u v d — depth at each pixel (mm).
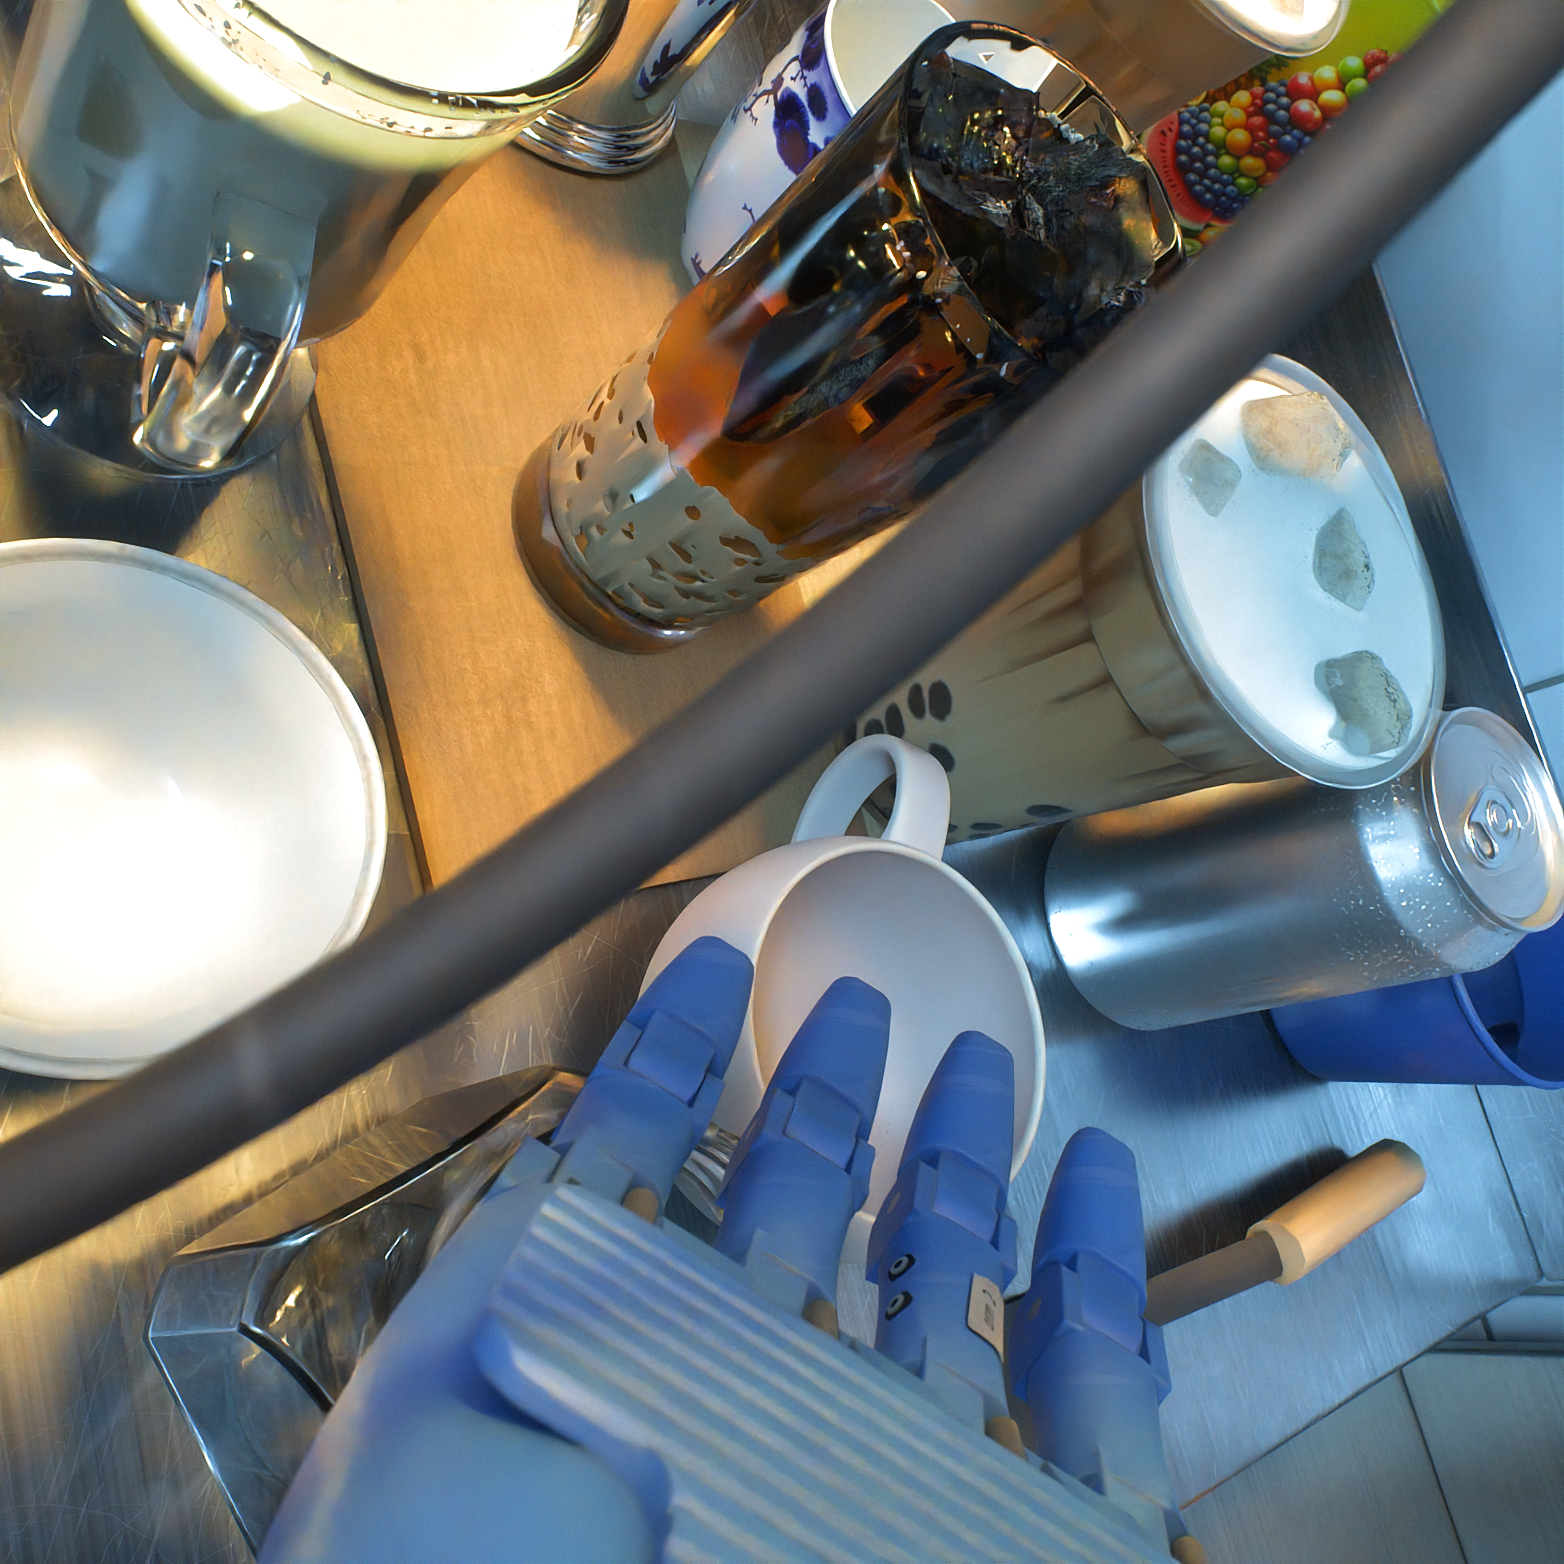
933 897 363
